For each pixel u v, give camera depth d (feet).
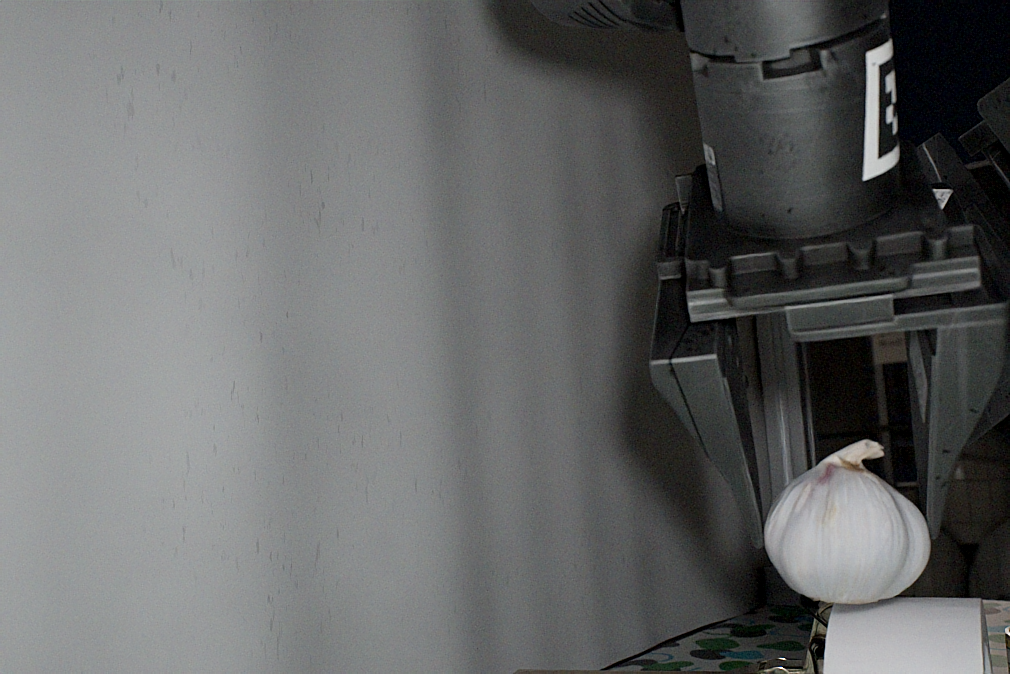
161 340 1.557
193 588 1.544
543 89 2.488
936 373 0.909
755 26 0.851
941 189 1.120
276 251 1.751
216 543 1.578
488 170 2.279
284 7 1.841
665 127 3.022
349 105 1.958
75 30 1.497
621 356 2.647
